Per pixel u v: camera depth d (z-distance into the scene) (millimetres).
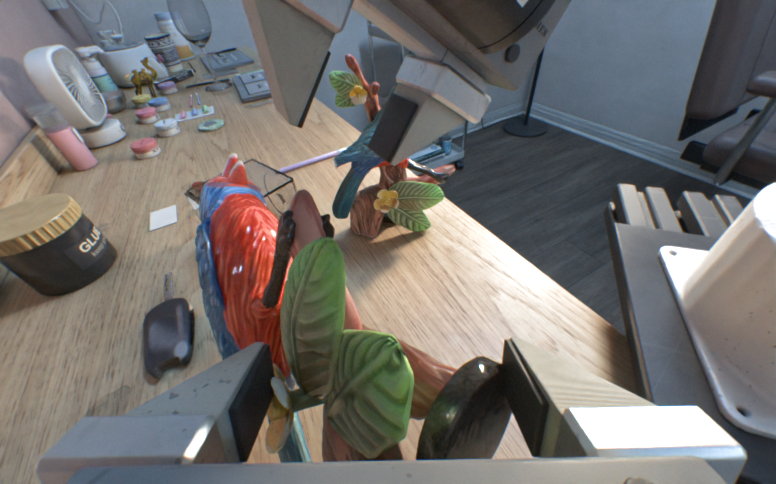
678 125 1679
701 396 169
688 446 61
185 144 589
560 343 245
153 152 558
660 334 196
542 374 85
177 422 69
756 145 866
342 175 459
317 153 518
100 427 68
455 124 135
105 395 244
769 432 151
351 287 303
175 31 1091
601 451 61
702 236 253
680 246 247
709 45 868
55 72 509
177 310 284
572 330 252
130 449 63
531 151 2027
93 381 254
